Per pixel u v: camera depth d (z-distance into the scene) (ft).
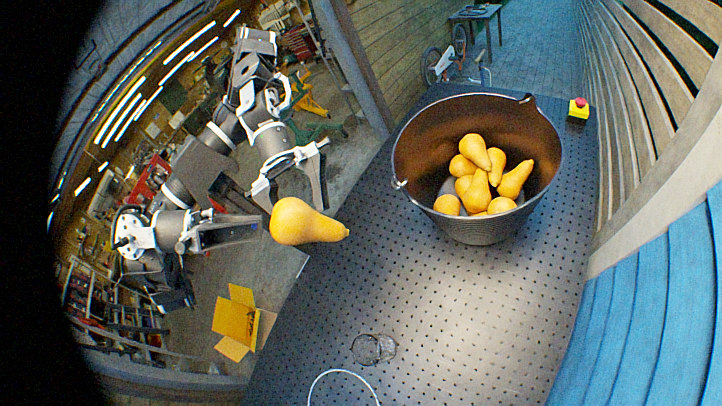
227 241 0.657
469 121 1.839
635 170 1.686
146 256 0.478
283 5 10.994
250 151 8.815
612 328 1.270
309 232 0.908
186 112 11.239
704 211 0.682
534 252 1.663
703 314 0.495
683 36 0.748
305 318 1.683
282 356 1.498
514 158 1.930
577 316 2.147
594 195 1.796
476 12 6.883
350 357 1.460
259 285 4.821
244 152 8.989
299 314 1.710
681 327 0.594
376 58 4.983
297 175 6.788
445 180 2.158
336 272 1.883
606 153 2.655
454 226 1.314
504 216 1.127
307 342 1.559
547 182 1.356
